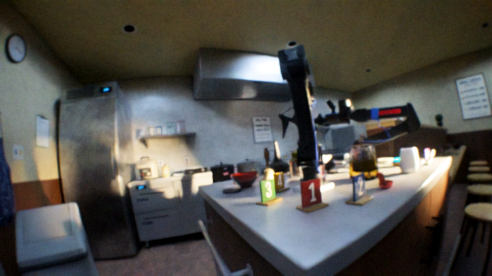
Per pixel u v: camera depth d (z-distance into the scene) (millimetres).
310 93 683
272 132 3227
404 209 269
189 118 2674
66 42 1112
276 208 397
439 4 836
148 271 1372
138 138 2215
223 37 1836
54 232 516
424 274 452
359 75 3093
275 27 1721
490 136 1364
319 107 3730
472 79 1485
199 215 2068
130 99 2324
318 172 500
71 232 573
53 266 439
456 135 1999
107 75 2032
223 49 2077
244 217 362
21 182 801
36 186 990
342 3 1259
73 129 1397
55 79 1268
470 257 610
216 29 1670
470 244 626
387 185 368
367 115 678
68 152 1372
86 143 1460
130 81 2317
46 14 683
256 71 2246
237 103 2986
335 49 2182
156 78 2477
